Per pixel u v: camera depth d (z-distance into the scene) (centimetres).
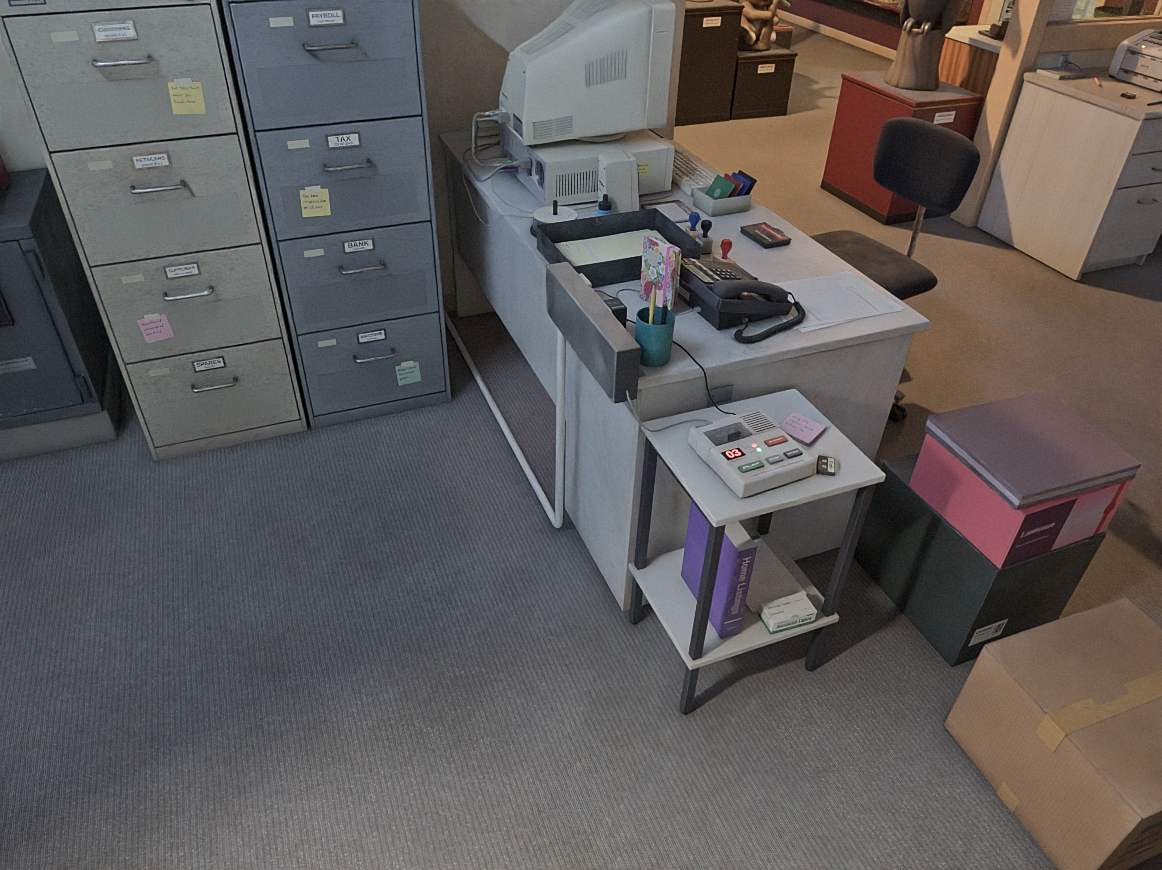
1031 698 160.4
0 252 219.7
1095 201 351.3
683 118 533.1
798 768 178.7
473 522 237.8
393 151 228.4
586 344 173.2
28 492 243.8
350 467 256.1
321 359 257.3
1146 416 286.8
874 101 401.5
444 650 201.9
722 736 184.6
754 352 177.2
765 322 187.6
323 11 202.1
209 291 228.6
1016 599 191.7
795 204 433.4
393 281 250.9
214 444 260.8
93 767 175.1
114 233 214.0
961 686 196.2
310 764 177.1
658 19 219.1
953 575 193.2
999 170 394.0
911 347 320.3
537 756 179.9
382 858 161.6
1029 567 184.5
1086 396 295.9
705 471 160.9
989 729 173.2
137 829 164.7
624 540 200.0
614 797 172.7
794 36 758.9
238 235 226.1
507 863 161.4
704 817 169.6
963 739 181.8
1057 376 306.1
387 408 276.9
